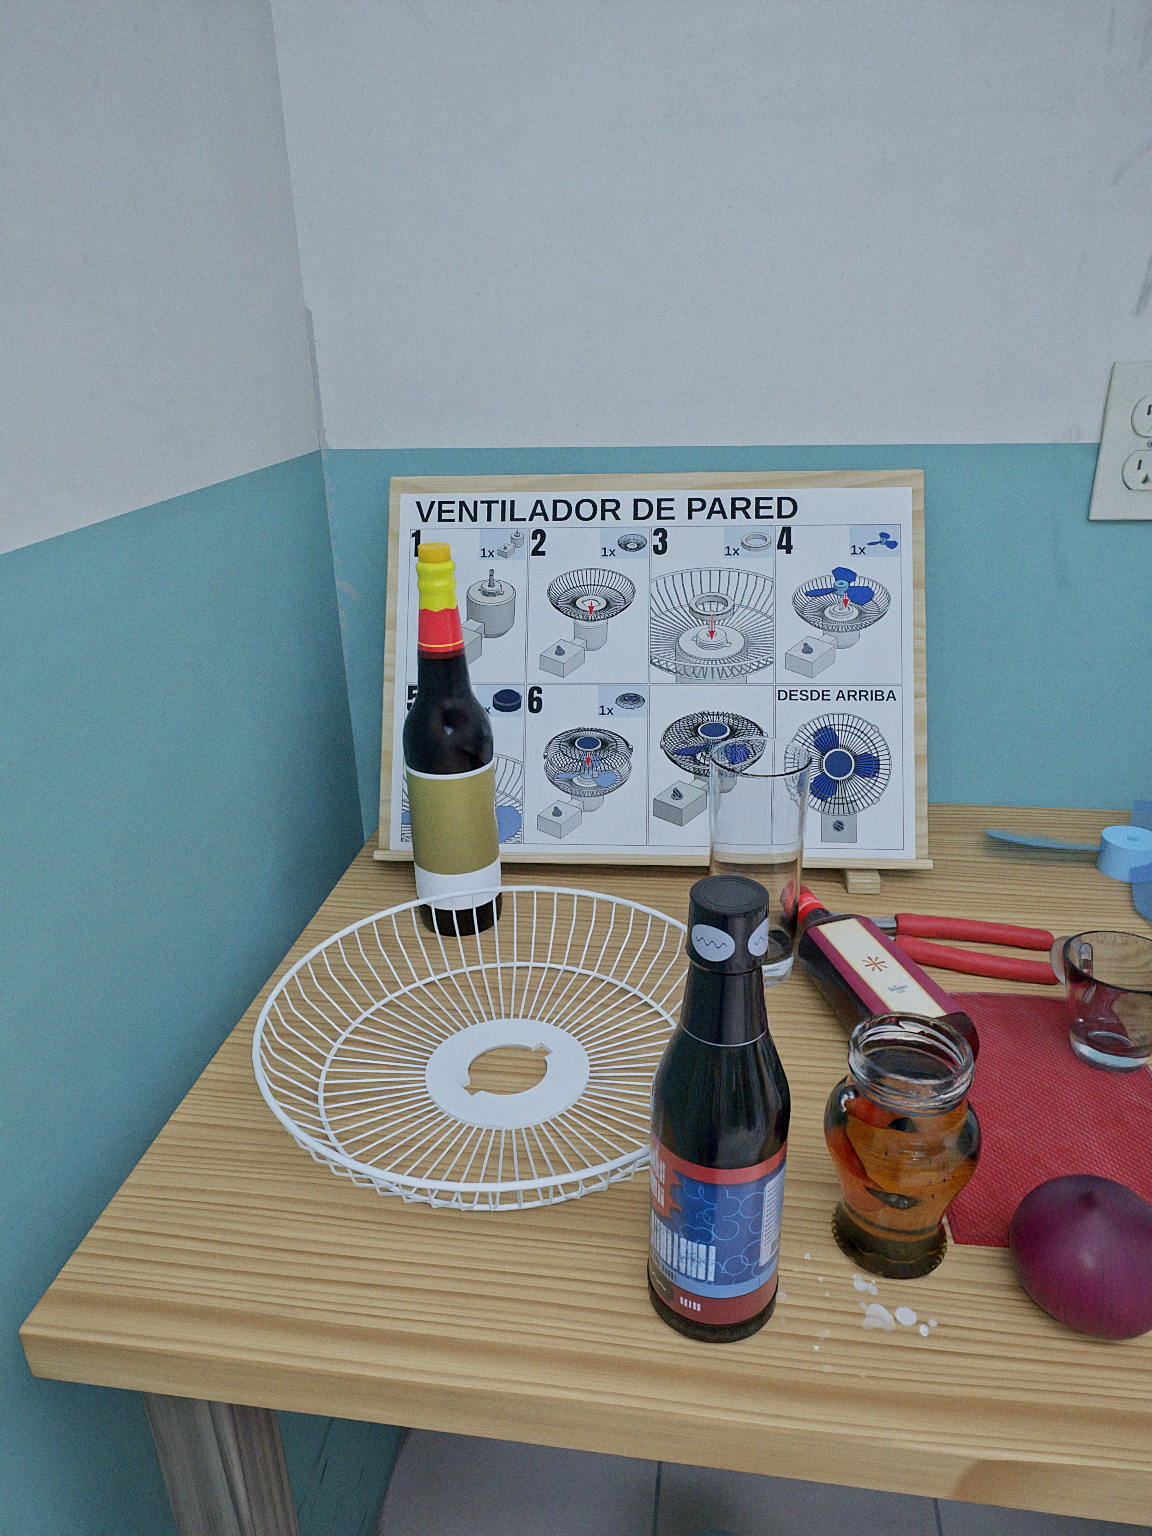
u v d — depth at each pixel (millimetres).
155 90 630
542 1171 542
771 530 829
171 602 670
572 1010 667
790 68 742
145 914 653
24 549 530
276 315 803
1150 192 739
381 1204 524
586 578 838
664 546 835
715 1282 433
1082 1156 541
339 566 936
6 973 528
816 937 665
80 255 565
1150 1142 548
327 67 786
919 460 829
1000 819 897
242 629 767
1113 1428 411
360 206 819
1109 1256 429
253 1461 542
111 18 585
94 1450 620
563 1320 461
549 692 833
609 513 841
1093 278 764
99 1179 615
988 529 841
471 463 883
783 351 814
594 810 822
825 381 817
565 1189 530
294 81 792
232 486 744
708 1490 1182
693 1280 436
